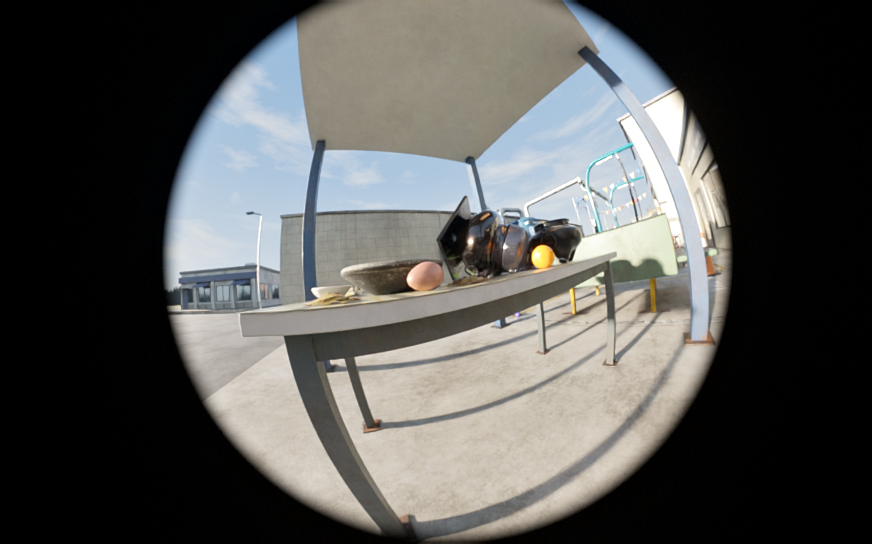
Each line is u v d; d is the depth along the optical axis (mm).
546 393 792
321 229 3114
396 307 257
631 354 760
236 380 756
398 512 217
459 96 1543
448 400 943
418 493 302
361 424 694
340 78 1012
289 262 2714
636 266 1236
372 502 159
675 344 554
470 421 715
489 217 678
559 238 730
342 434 200
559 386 812
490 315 394
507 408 764
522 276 386
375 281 402
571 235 715
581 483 208
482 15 630
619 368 703
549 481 266
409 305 266
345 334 260
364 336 274
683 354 438
